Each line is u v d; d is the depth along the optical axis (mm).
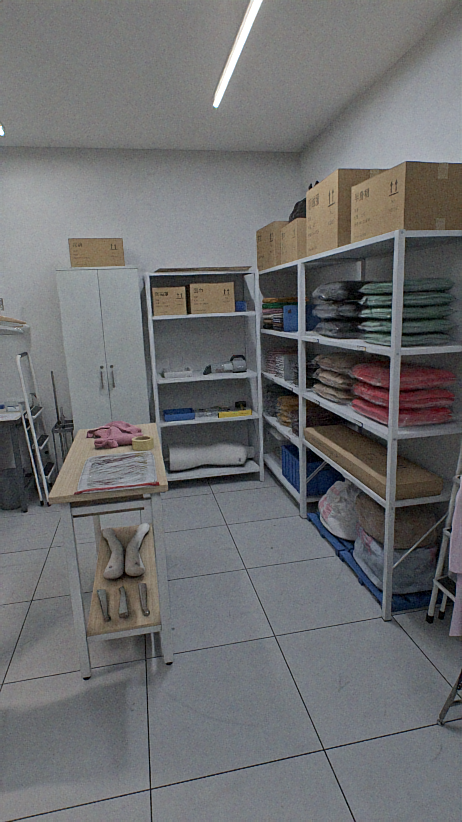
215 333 4282
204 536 3220
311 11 2123
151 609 2107
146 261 4038
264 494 3888
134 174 3881
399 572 2366
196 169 3967
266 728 1745
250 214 4129
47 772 1612
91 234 3909
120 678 2010
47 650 2194
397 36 2354
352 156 3183
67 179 3791
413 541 2377
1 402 4039
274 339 4403
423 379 2171
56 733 1760
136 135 3552
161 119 3270
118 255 3638
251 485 4093
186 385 4327
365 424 2334
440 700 1835
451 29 2161
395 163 2690
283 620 2335
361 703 1836
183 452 4084
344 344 2495
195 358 4292
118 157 3832
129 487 1828
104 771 1607
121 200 3901
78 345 3639
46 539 3269
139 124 3342
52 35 2226
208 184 4010
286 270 4008
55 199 3804
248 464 4269
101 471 2006
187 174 3961
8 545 3206
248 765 1608
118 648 2188
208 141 3744
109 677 2018
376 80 2815
